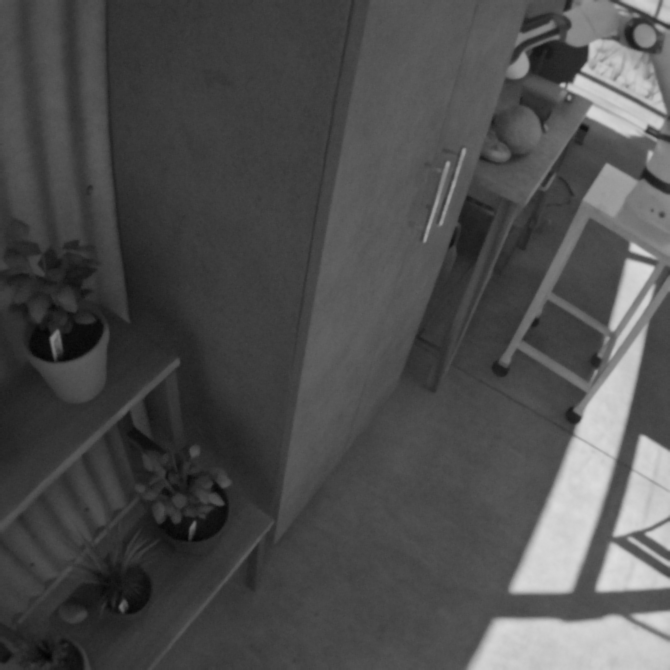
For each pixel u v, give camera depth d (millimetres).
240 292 869
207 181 760
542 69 2444
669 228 1528
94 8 641
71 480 1236
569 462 1912
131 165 832
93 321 775
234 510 1130
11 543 1102
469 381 2104
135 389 876
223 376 1053
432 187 1035
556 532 1710
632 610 1526
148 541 1047
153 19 626
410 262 1183
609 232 3085
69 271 734
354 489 1728
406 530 1656
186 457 968
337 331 968
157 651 898
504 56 1012
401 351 1647
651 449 2005
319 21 520
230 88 637
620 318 2534
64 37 625
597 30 1225
